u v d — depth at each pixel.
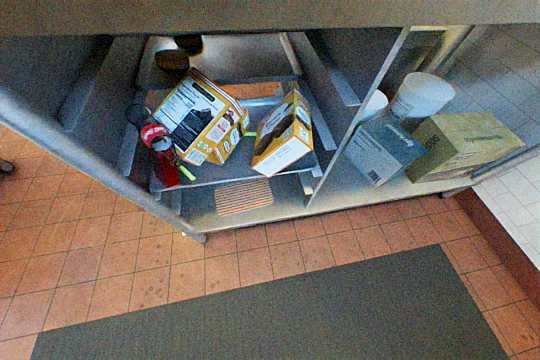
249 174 0.508
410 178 0.866
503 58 0.794
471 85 0.916
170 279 0.790
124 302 0.741
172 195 0.597
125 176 0.361
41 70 0.251
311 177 0.625
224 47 0.607
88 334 0.684
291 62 0.580
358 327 0.737
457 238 0.948
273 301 0.766
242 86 1.484
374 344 0.713
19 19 0.141
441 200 1.055
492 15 0.208
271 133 0.438
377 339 0.722
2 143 1.089
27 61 0.236
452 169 0.782
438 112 1.087
